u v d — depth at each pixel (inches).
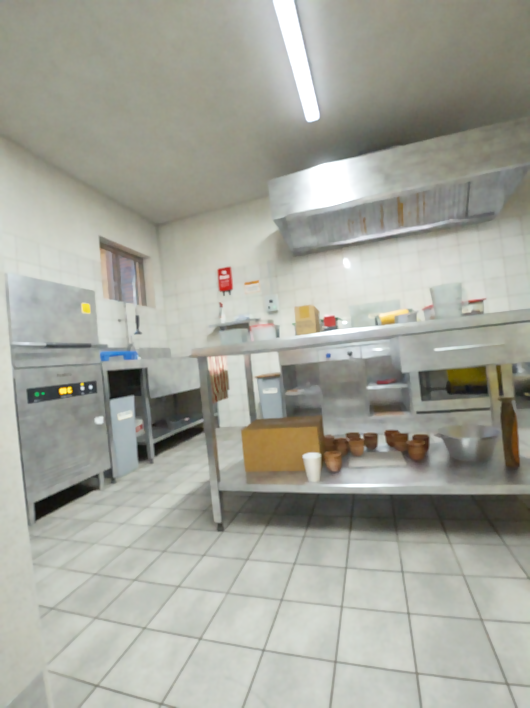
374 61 87.03
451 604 38.50
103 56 77.46
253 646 35.77
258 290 159.77
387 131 117.54
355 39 79.97
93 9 66.31
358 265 145.98
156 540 61.18
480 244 131.53
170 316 174.75
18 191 102.83
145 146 112.69
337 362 122.95
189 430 166.37
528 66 91.59
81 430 85.25
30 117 93.21
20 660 20.52
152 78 85.61
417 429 118.15
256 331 78.43
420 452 62.92
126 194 142.43
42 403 75.67
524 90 101.24
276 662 33.47
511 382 105.82
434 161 102.50
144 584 48.44
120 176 128.60
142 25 71.16
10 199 100.08
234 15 71.29
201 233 168.76
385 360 142.42
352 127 113.78
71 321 85.64
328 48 81.96
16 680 20.08
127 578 50.23
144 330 157.67
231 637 37.30
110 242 144.34
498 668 29.76
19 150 104.10
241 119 104.80
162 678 32.69
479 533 52.30
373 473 59.53
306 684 30.70
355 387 121.12
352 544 53.65
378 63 87.78
